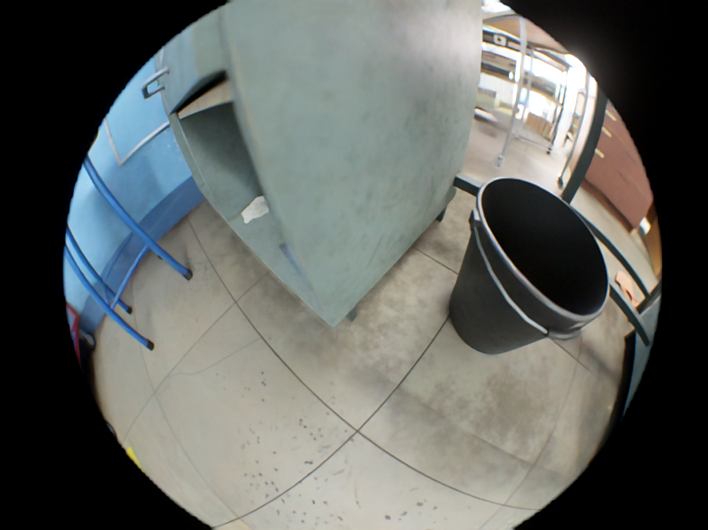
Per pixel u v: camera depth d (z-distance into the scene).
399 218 0.323
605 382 0.244
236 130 0.373
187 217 0.717
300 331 0.433
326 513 0.203
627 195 0.460
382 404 0.345
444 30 0.127
